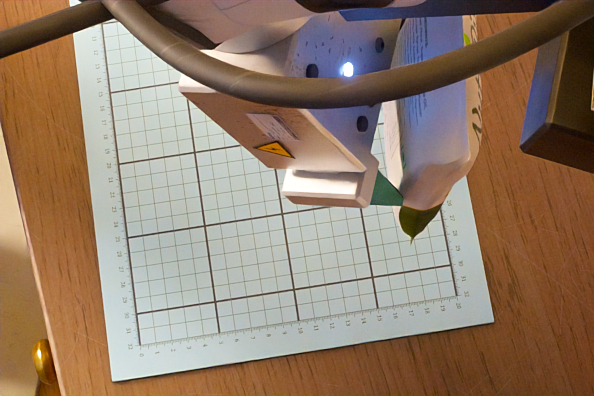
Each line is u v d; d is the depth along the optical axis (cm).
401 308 90.1
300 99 34.5
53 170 93.9
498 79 94.8
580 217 91.9
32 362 175.1
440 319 89.8
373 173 54.8
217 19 45.2
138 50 95.9
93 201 92.8
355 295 90.5
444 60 34.4
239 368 89.6
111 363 89.6
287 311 90.3
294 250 91.4
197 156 93.5
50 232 92.6
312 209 92.2
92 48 96.0
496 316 90.1
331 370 89.4
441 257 91.0
